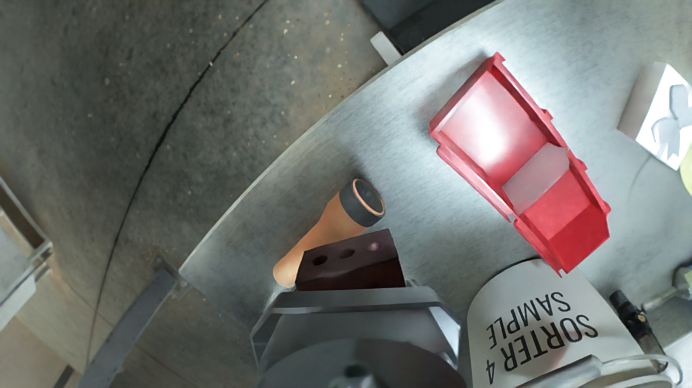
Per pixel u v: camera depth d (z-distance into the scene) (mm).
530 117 234
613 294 383
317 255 212
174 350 2148
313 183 289
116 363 973
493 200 235
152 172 1102
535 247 251
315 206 306
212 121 983
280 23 771
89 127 892
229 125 1001
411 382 65
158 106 906
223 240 335
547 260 260
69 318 2091
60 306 1957
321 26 790
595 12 166
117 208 1216
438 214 311
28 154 876
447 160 206
